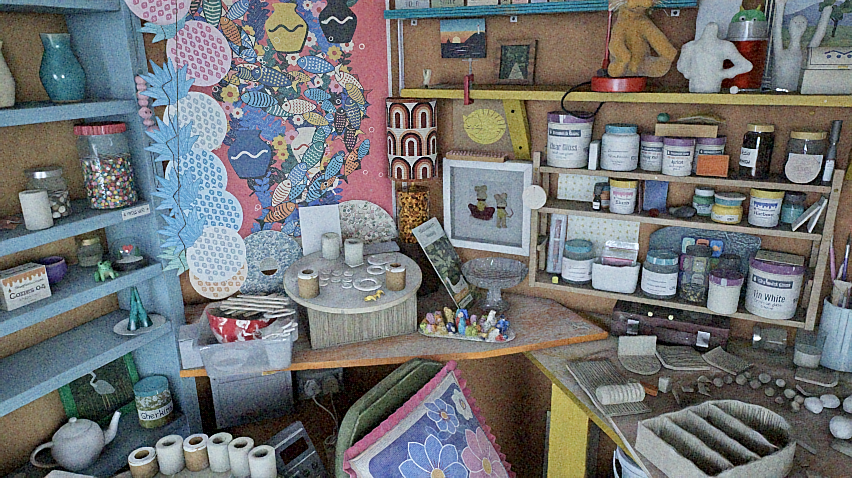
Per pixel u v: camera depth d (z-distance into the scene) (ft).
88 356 4.460
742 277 4.486
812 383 4.194
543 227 5.404
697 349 4.740
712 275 4.540
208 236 4.883
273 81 5.297
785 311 4.420
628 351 4.562
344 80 5.499
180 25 4.506
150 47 4.919
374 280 4.923
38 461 4.503
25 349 4.581
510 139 5.342
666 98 3.994
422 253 5.604
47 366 4.324
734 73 3.865
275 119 5.394
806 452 3.485
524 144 5.201
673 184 4.870
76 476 3.756
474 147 5.520
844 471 3.325
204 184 4.846
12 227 4.006
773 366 4.427
